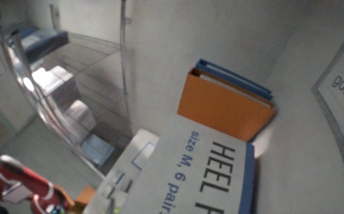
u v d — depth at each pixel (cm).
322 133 16.2
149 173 23.7
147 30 57.9
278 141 29.2
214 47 53.6
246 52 49.8
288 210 15.4
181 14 48.3
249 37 45.3
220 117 40.6
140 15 53.3
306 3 26.9
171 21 51.7
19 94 117.2
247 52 49.6
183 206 20.9
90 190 130.9
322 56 20.1
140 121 113.9
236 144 32.9
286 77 36.0
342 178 8.9
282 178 21.6
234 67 56.2
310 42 25.5
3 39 27.4
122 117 122.3
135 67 76.2
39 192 32.8
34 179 31.8
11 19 53.8
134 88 88.8
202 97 37.7
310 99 22.2
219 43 51.6
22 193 29.1
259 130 42.4
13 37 12.8
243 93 35.7
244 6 38.2
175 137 30.5
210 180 25.3
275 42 42.2
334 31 15.7
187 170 25.9
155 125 109.0
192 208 20.9
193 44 55.9
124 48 63.2
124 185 80.1
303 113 23.4
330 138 14.0
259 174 30.5
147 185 22.1
